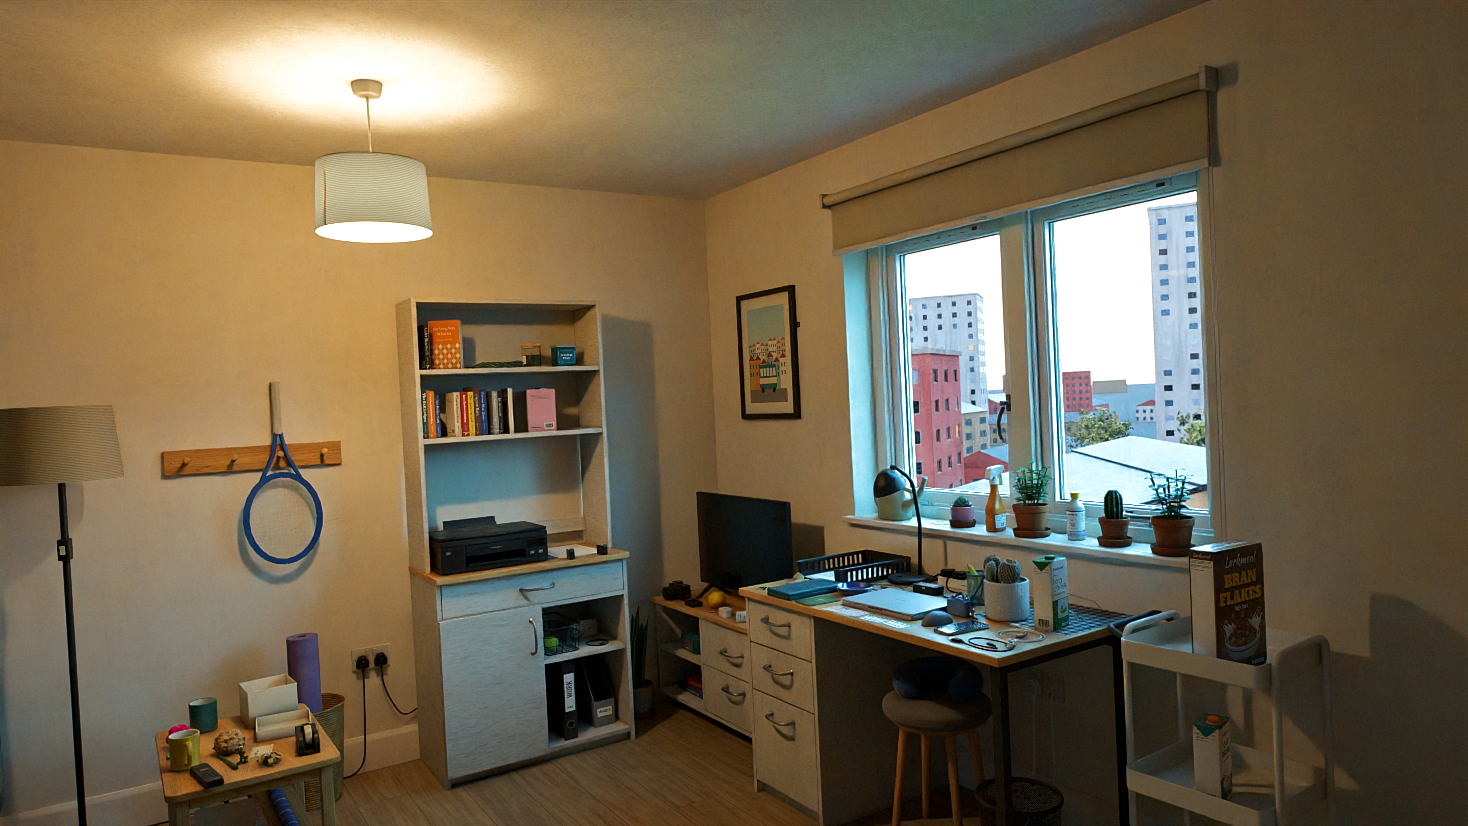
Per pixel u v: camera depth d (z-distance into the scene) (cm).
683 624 447.0
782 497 419.7
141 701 333.3
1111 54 270.2
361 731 373.5
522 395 407.8
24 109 284.8
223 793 262.5
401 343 373.8
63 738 320.9
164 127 308.6
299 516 361.9
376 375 377.9
